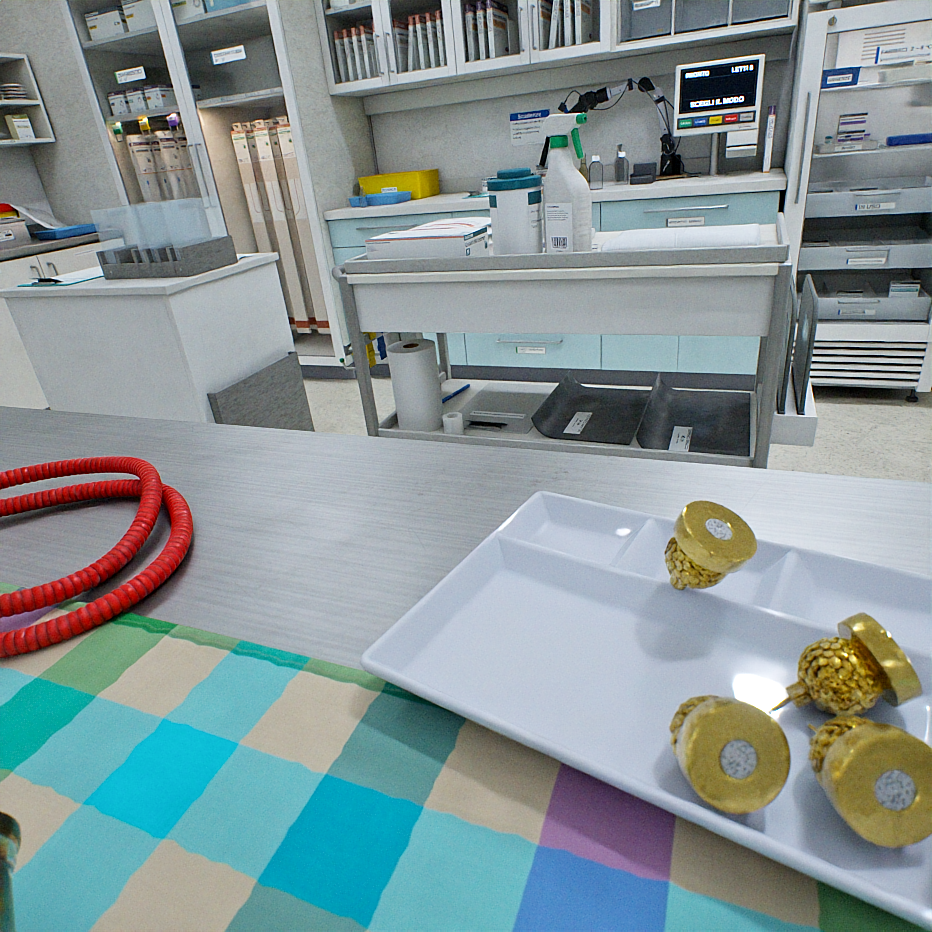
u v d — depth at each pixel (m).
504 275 1.268
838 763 0.211
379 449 0.576
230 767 0.284
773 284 1.106
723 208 2.537
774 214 2.512
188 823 0.262
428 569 0.405
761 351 1.574
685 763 0.222
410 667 0.314
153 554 0.454
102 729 0.312
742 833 0.209
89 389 1.875
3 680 0.350
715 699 0.231
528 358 3.189
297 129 3.010
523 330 1.318
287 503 0.502
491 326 1.341
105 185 3.594
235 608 0.389
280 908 0.228
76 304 1.732
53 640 0.367
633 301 1.208
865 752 0.208
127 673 0.345
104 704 0.326
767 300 1.121
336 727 0.299
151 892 0.238
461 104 3.327
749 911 0.212
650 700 0.284
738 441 1.386
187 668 0.344
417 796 0.263
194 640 0.364
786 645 0.300
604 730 0.271
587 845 0.237
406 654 0.316
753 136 2.644
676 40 2.570
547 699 0.289
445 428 1.558
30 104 3.434
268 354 1.958
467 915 0.220
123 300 1.659
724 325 1.167
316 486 0.523
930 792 0.207
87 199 3.690
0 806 0.278
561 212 1.227
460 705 0.269
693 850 0.231
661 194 2.609
